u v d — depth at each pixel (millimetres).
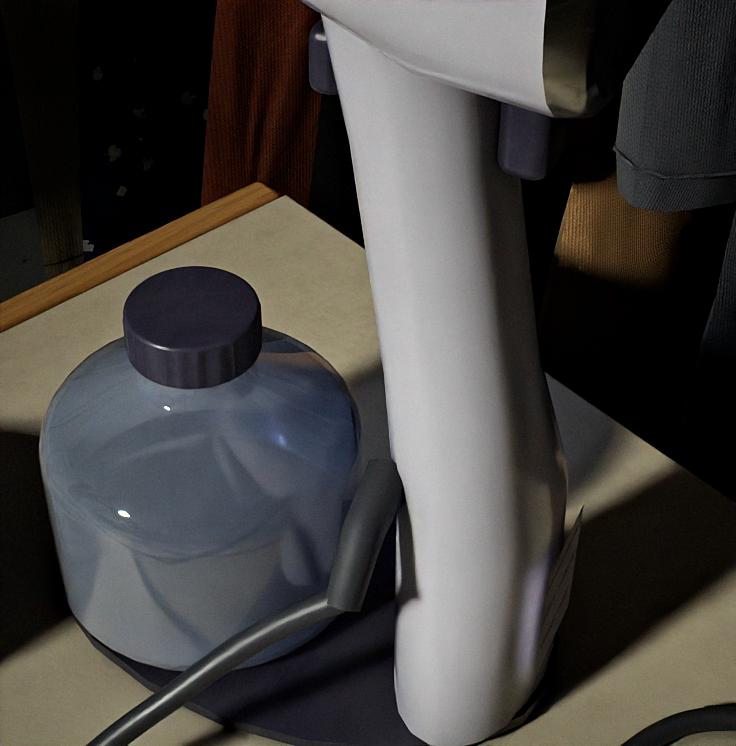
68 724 426
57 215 1103
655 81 519
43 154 1066
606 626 456
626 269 708
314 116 899
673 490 498
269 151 896
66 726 425
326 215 811
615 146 552
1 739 421
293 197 926
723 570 472
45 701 431
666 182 542
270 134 890
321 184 799
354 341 549
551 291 710
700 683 440
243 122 874
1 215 1206
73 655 444
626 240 699
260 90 868
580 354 731
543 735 426
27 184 1203
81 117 939
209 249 587
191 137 992
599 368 741
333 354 544
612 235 694
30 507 486
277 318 558
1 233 1422
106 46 914
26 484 494
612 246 698
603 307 717
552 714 432
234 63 848
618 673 443
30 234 1447
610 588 466
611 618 458
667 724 422
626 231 697
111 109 941
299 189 925
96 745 390
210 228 599
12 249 1441
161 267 579
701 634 454
